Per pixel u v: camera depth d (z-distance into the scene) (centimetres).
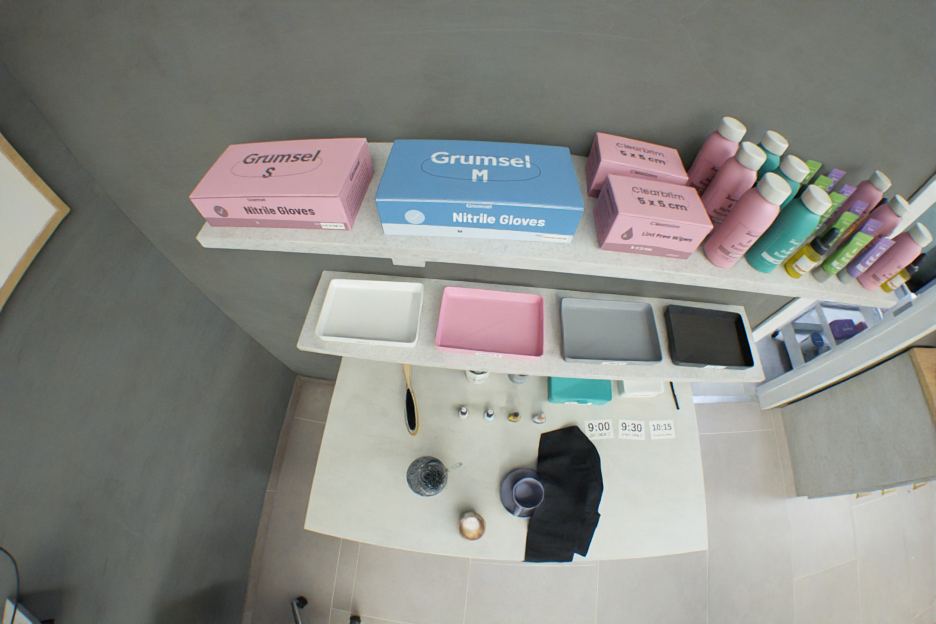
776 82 31.3
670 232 33.7
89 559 48.2
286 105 43.9
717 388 174.8
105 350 63.5
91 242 58.0
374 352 70.2
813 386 129.0
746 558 121.5
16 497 34.8
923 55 19.3
